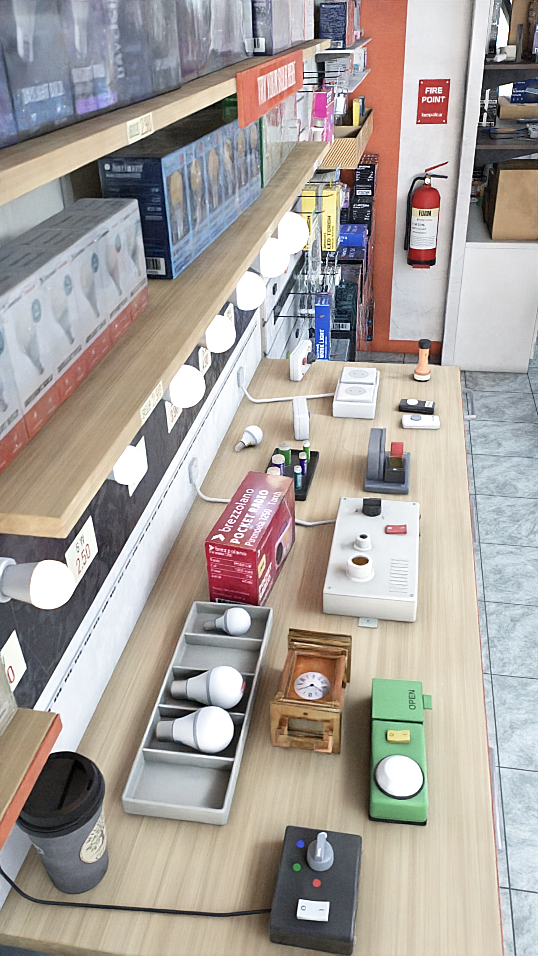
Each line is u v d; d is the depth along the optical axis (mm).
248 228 1127
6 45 457
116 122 558
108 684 1126
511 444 3482
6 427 550
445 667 1135
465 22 3511
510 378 4082
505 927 1678
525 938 1657
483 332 4055
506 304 3954
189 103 710
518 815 1906
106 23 588
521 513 3017
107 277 723
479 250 3834
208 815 918
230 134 1104
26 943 830
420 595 1274
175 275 928
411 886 856
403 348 4405
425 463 1634
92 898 855
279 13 1246
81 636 1018
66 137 500
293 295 2608
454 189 3903
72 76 541
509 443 3491
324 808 942
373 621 1219
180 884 866
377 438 1562
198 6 855
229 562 1192
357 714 1065
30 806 786
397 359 4341
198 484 1561
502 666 2332
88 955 819
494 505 3070
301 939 791
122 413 624
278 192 1336
